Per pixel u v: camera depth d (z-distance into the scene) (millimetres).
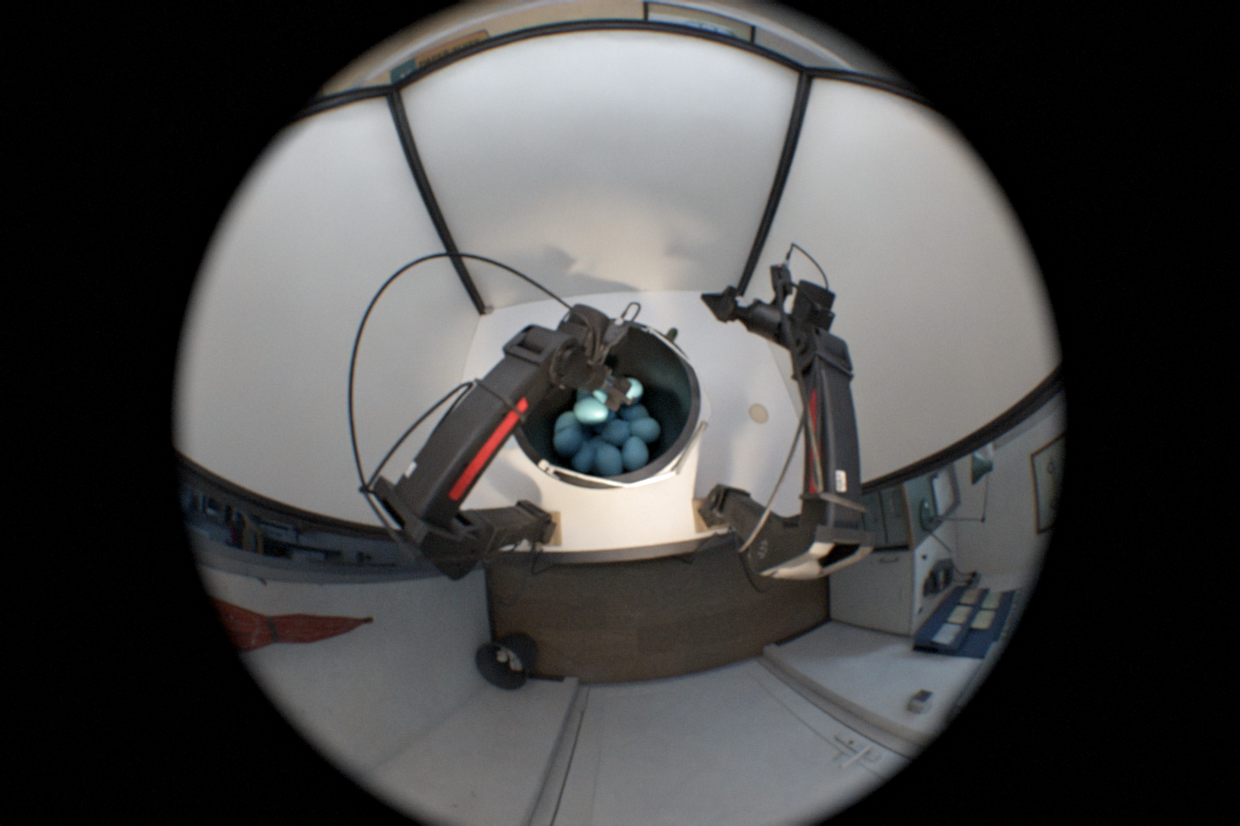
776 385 733
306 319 178
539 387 268
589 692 844
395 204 311
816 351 219
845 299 411
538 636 1052
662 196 562
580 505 598
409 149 239
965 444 139
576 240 690
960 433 157
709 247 731
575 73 194
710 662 963
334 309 241
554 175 475
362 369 340
